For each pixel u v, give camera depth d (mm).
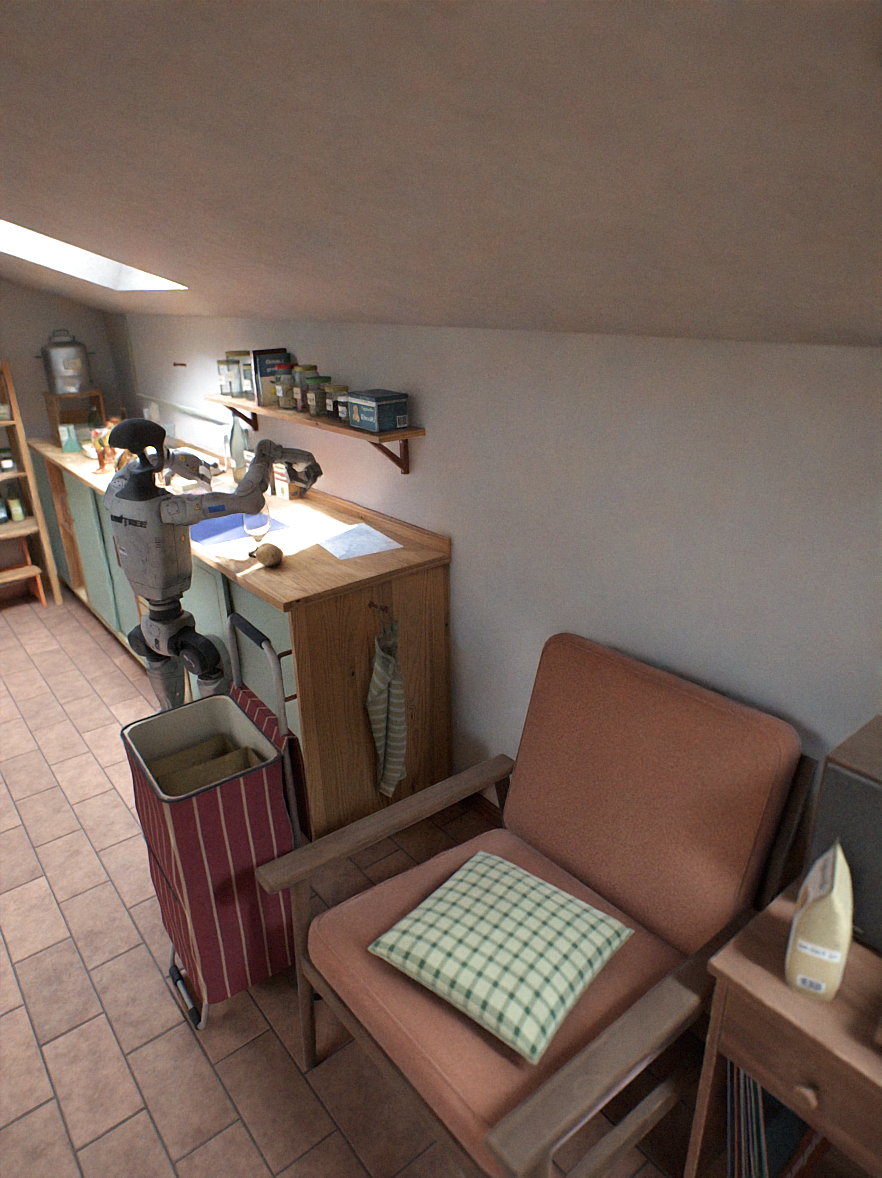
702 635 1628
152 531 1977
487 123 808
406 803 1684
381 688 2137
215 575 2370
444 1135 1237
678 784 1475
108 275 3079
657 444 1595
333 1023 1798
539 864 1704
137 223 1749
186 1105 1622
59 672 3489
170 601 2140
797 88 605
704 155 753
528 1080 1199
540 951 1333
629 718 1567
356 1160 1512
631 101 690
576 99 712
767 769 1360
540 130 792
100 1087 1663
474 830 2420
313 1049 1675
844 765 1150
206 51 810
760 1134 1284
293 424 2838
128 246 2068
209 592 2453
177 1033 1782
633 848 1546
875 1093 999
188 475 2220
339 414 2334
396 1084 1343
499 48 661
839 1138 1076
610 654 1637
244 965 1722
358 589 2078
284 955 1783
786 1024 1088
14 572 4129
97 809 2562
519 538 2010
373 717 2193
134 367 4092
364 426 2204
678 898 1473
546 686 1743
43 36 875
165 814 1508
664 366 1534
